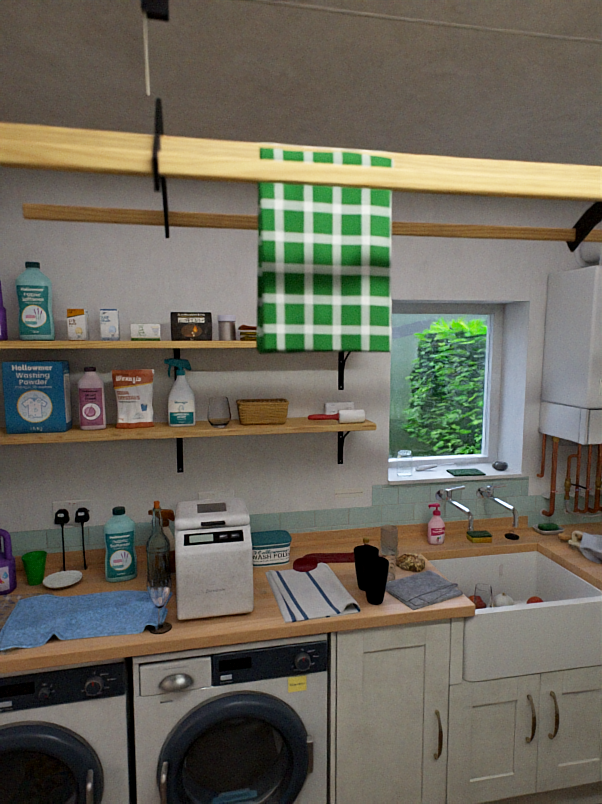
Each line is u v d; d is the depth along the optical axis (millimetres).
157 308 2072
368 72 1249
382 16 971
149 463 2137
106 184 1983
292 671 1714
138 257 2036
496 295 2360
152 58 1189
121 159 745
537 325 2420
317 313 944
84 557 2104
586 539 2200
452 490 2343
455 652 1837
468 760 1899
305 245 927
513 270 2363
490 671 1867
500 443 2652
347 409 2185
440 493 2410
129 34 1097
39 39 1120
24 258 1957
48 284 1856
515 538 2378
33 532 2074
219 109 1449
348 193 934
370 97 1377
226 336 2015
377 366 2286
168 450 2146
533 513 2530
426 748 1858
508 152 1795
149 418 1983
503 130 1604
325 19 1043
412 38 1110
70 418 1958
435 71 1246
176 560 1676
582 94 1374
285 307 936
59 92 1357
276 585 1937
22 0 993
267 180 790
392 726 1829
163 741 1658
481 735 1907
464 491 2440
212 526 1783
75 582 1930
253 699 1672
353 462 2317
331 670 1748
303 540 2300
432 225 1223
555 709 1910
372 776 1835
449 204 2265
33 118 1520
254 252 2122
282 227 915
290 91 1343
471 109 1454
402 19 979
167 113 1477
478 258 2322
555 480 2455
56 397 1878
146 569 2082
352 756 1802
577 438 2235
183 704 1657
